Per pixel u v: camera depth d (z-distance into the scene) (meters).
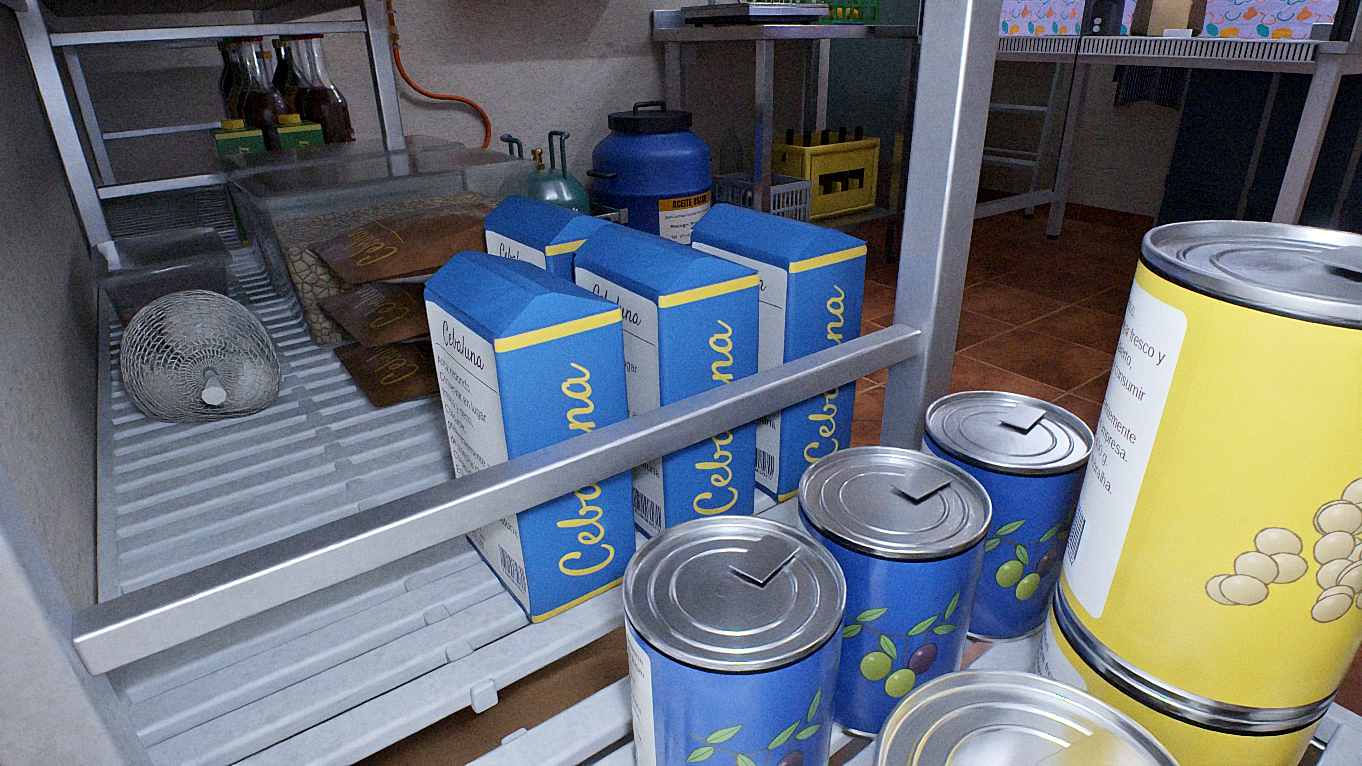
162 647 0.219
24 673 0.192
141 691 0.334
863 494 0.300
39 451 0.380
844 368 0.378
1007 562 0.330
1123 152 3.277
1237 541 0.163
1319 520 0.153
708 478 0.401
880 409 1.780
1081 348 2.097
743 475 0.419
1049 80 3.452
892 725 0.184
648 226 2.324
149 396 0.550
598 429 0.312
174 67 1.773
